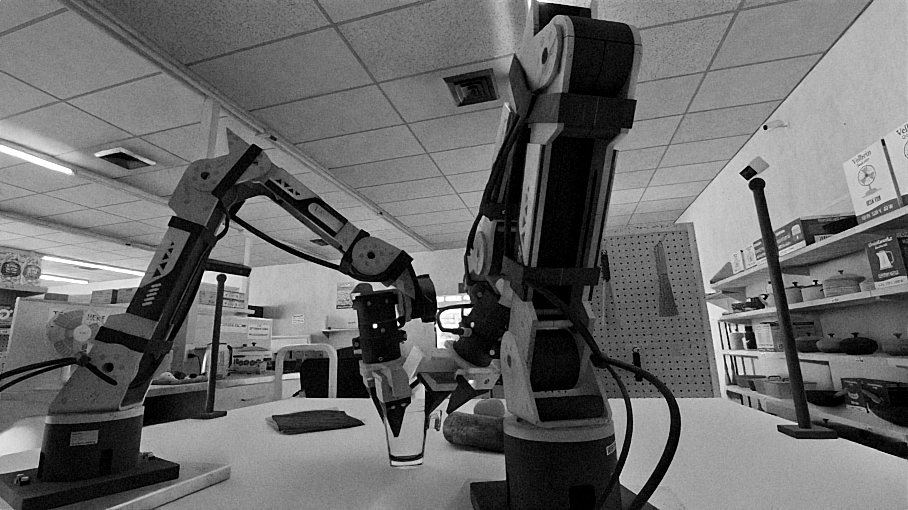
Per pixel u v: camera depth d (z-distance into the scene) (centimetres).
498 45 271.5
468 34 260.9
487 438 63.4
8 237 665.3
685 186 533.6
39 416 138.3
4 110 319.8
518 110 32.9
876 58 240.3
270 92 313.2
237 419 100.4
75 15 232.6
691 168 477.0
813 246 254.0
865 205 206.7
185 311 56.3
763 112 359.8
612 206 606.1
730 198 468.3
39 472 43.7
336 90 313.9
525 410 33.6
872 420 226.6
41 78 284.7
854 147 266.6
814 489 42.7
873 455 53.1
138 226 630.8
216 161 55.1
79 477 42.8
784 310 69.6
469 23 251.8
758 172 74.2
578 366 36.1
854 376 276.4
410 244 796.3
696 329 147.6
